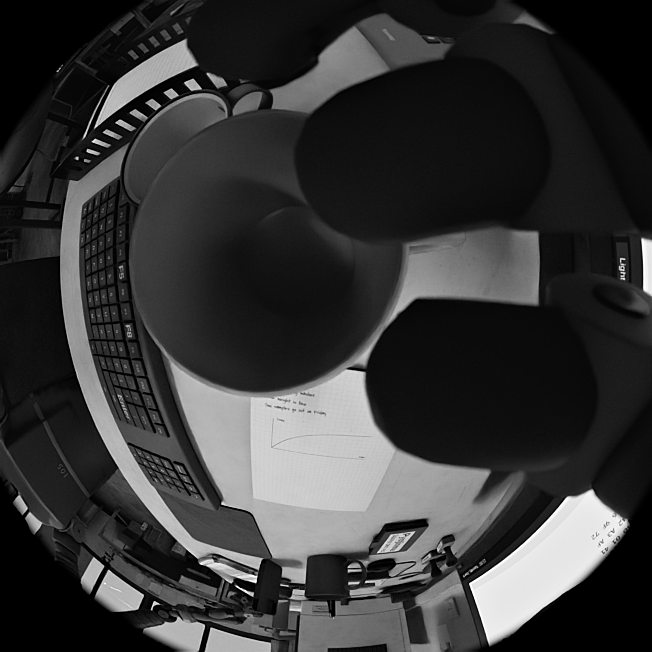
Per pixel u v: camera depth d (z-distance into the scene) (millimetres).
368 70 138
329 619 281
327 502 223
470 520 260
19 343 190
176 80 89
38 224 502
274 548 269
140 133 84
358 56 133
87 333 179
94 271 158
